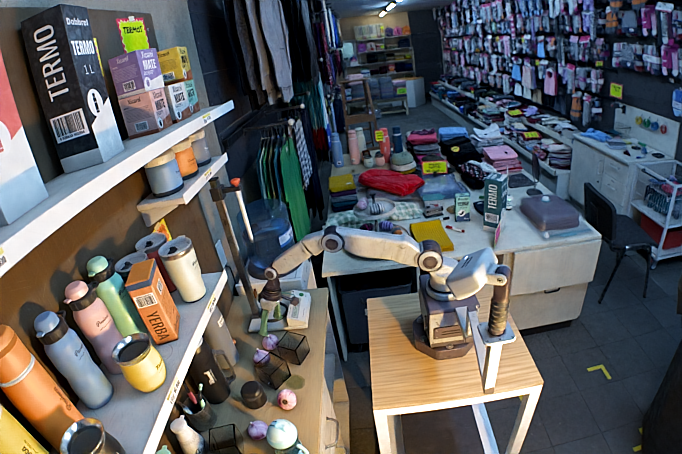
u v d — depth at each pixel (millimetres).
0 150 400
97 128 644
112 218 847
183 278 855
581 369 1951
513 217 2252
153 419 581
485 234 2122
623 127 3330
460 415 1616
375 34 9963
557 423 1683
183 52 1044
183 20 1339
